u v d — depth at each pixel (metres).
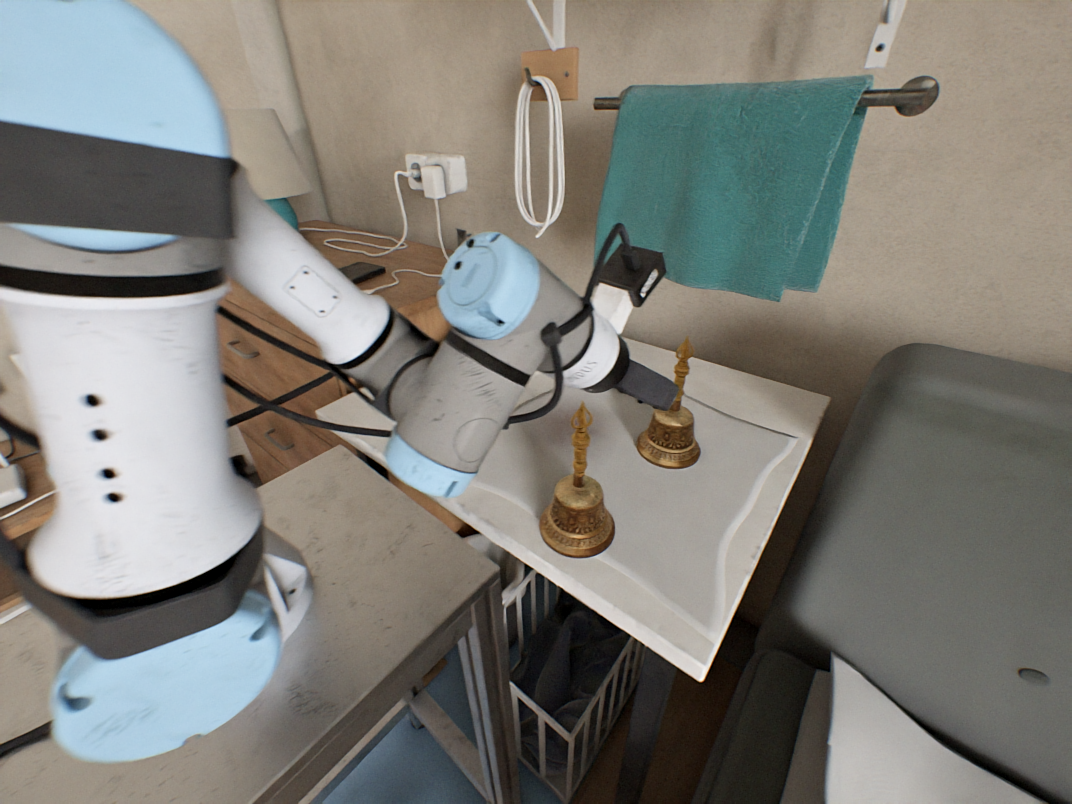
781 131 0.511
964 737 0.595
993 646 0.524
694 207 0.597
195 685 0.223
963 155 0.587
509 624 1.067
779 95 0.506
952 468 0.474
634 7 0.747
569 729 0.912
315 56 1.290
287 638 0.397
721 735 0.625
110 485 0.187
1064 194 0.548
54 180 0.131
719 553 0.454
